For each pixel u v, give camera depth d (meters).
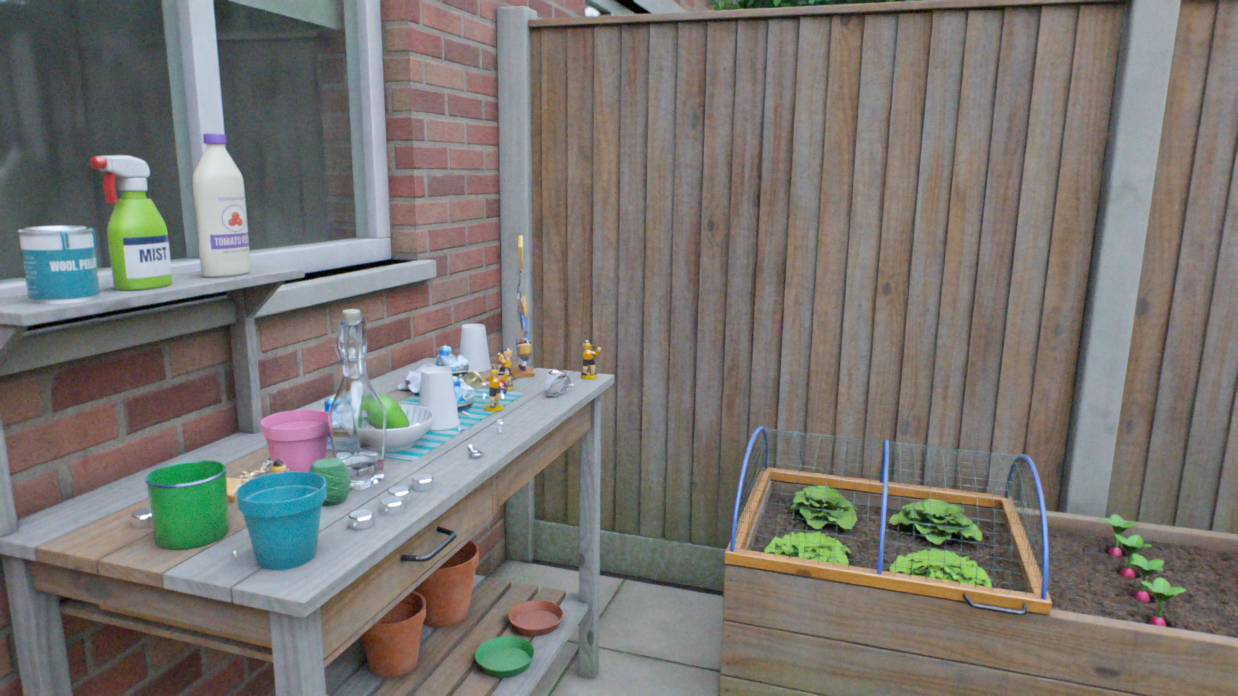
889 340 2.390
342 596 1.120
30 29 2.656
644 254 2.576
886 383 2.417
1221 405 2.160
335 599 1.105
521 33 2.518
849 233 2.363
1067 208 2.179
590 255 2.632
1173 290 2.140
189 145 1.602
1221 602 1.880
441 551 1.376
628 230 2.571
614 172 2.553
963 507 2.315
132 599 1.116
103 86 2.808
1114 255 2.135
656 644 2.396
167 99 2.735
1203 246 2.102
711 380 2.584
